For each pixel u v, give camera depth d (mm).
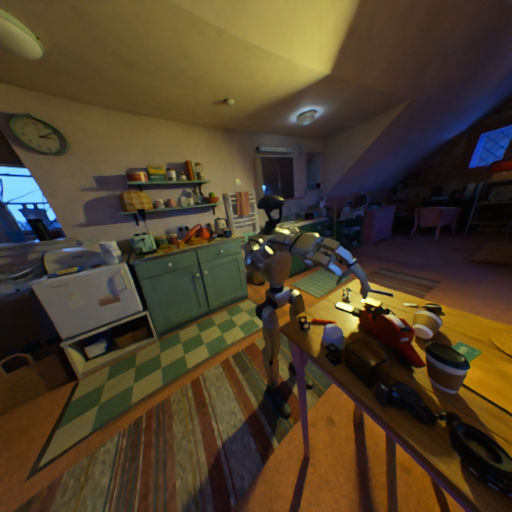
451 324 700
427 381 519
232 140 2302
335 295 931
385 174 3924
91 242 1755
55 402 1417
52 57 1196
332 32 1292
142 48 1116
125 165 1786
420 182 4592
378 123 2522
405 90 2075
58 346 1612
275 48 1200
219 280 2059
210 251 1920
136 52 1140
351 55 1472
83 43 1101
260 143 2527
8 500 1043
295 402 1153
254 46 1152
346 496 853
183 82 1380
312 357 611
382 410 461
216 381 1333
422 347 613
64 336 1436
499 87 3038
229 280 2134
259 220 2770
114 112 1695
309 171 3471
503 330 672
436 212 3677
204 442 1039
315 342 658
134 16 968
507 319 1707
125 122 1740
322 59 1386
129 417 1220
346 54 1447
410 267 2745
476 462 367
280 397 1146
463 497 370
